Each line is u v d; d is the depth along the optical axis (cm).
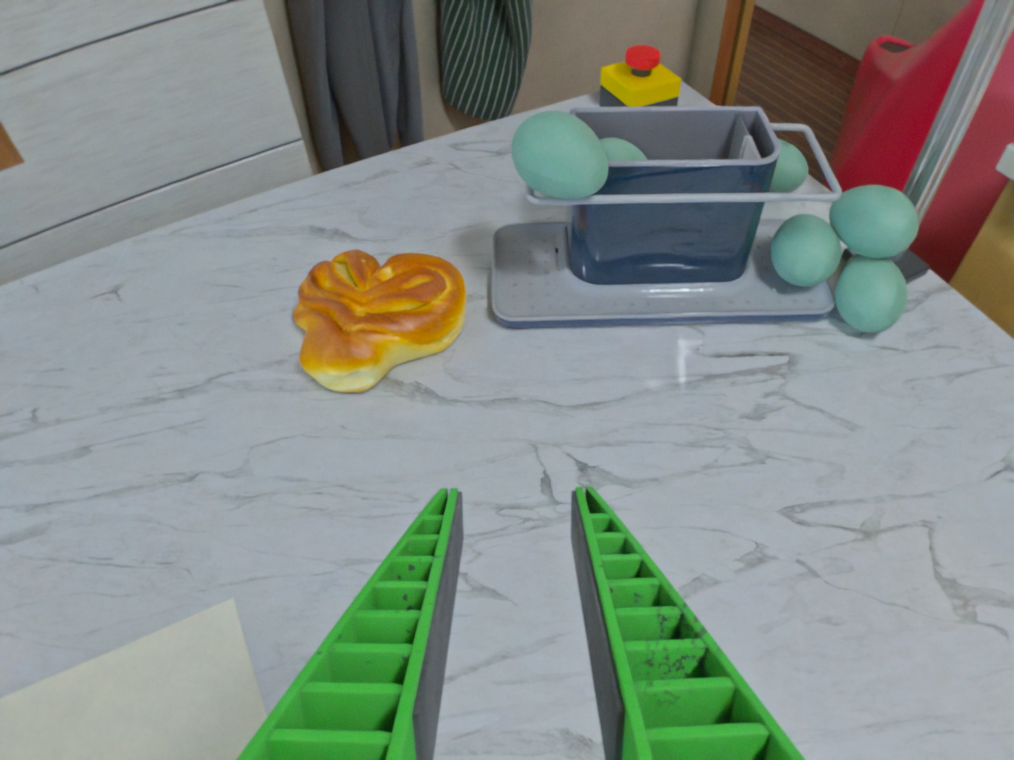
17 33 56.2
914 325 57.0
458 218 67.2
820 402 52.0
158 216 76.8
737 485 47.6
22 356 57.1
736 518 46.0
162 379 55.0
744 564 43.9
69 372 55.7
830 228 54.7
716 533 45.3
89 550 45.2
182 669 40.0
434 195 69.8
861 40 238.5
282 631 41.7
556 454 49.6
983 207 122.3
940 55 117.0
